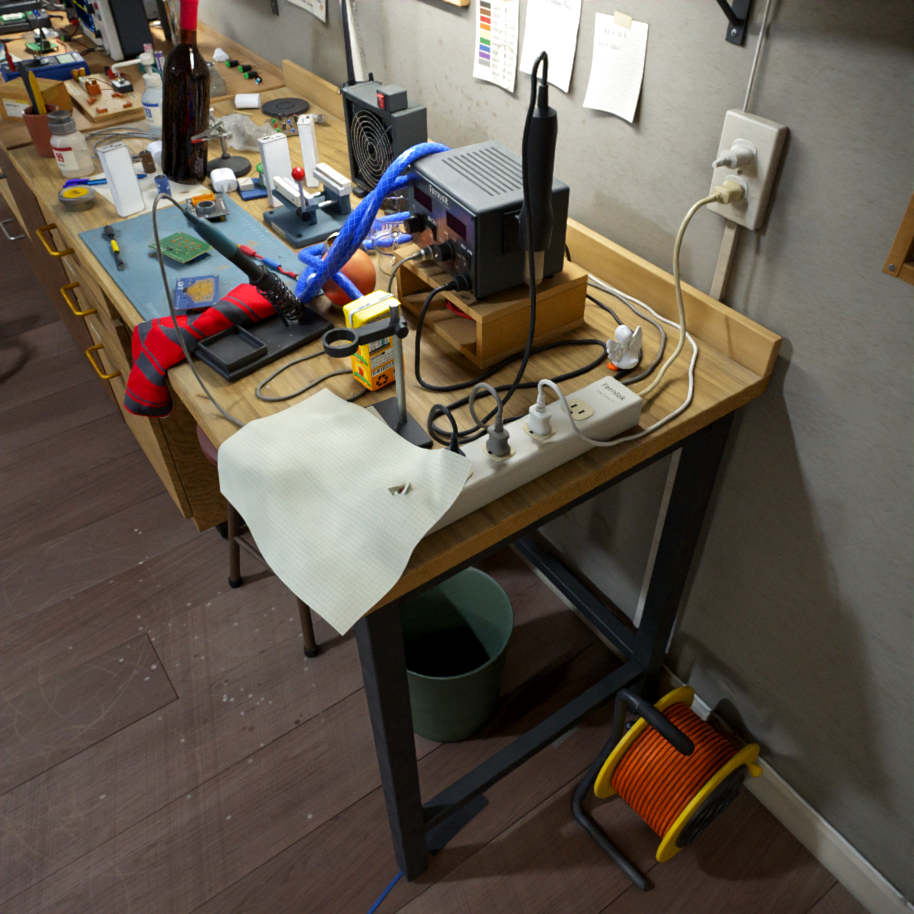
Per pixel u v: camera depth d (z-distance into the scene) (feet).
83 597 5.701
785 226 2.932
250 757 4.803
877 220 2.633
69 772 4.750
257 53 6.215
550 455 2.751
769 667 4.060
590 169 3.661
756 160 2.854
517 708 5.016
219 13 6.517
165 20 6.354
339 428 2.916
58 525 6.216
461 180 3.068
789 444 3.343
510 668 5.228
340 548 2.563
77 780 4.713
